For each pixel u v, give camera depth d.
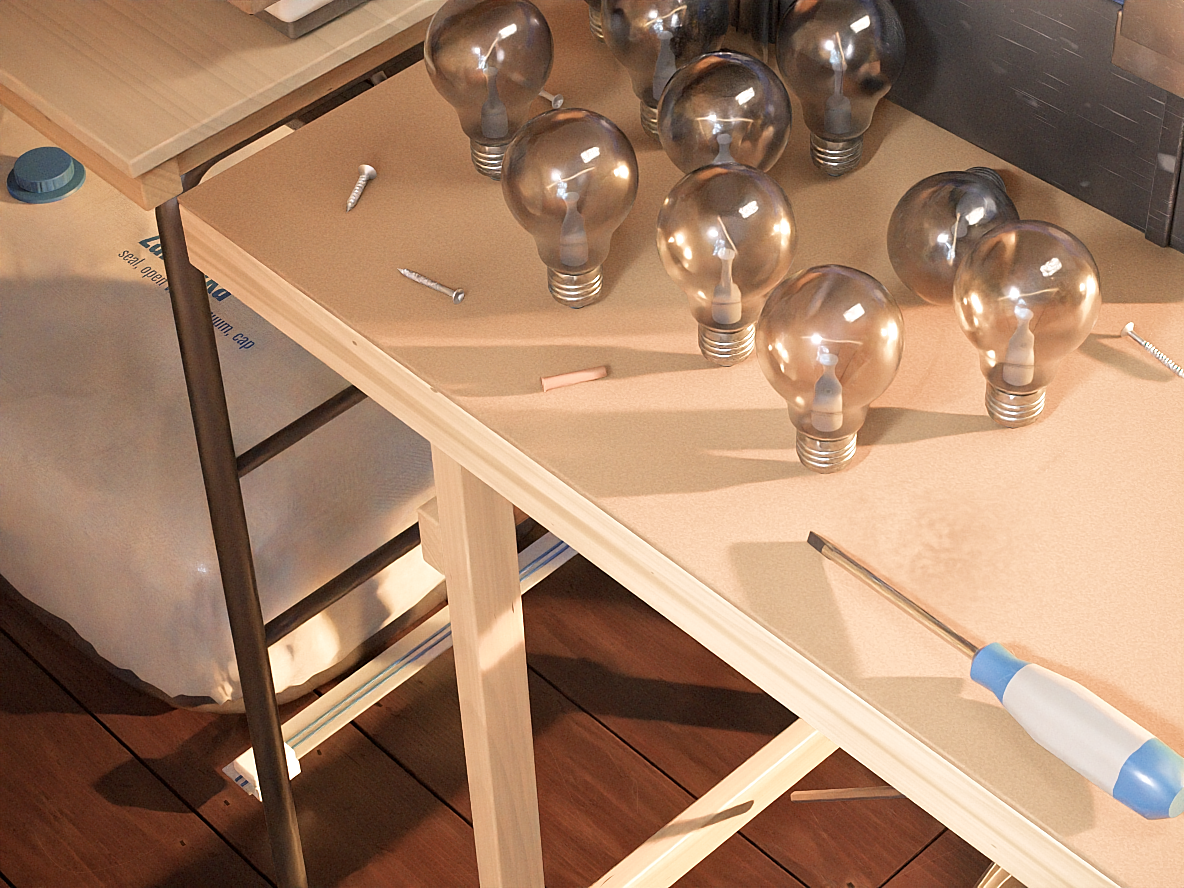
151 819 1.896
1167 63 1.116
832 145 1.219
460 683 1.355
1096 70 1.160
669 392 1.133
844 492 1.083
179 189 1.321
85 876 1.859
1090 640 1.017
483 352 1.157
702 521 1.074
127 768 1.932
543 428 1.119
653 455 1.104
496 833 1.429
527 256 1.207
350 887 1.844
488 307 1.180
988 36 1.201
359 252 1.213
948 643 1.008
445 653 2.007
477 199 1.240
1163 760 0.932
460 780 1.913
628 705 1.961
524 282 1.193
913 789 1.009
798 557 1.056
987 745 0.980
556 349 1.157
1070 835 0.947
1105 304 1.166
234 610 1.582
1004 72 1.207
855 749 1.028
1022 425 1.096
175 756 1.940
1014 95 1.211
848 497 1.081
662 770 1.913
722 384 1.136
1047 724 0.960
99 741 1.953
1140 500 1.074
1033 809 0.957
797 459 1.099
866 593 1.040
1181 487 1.078
